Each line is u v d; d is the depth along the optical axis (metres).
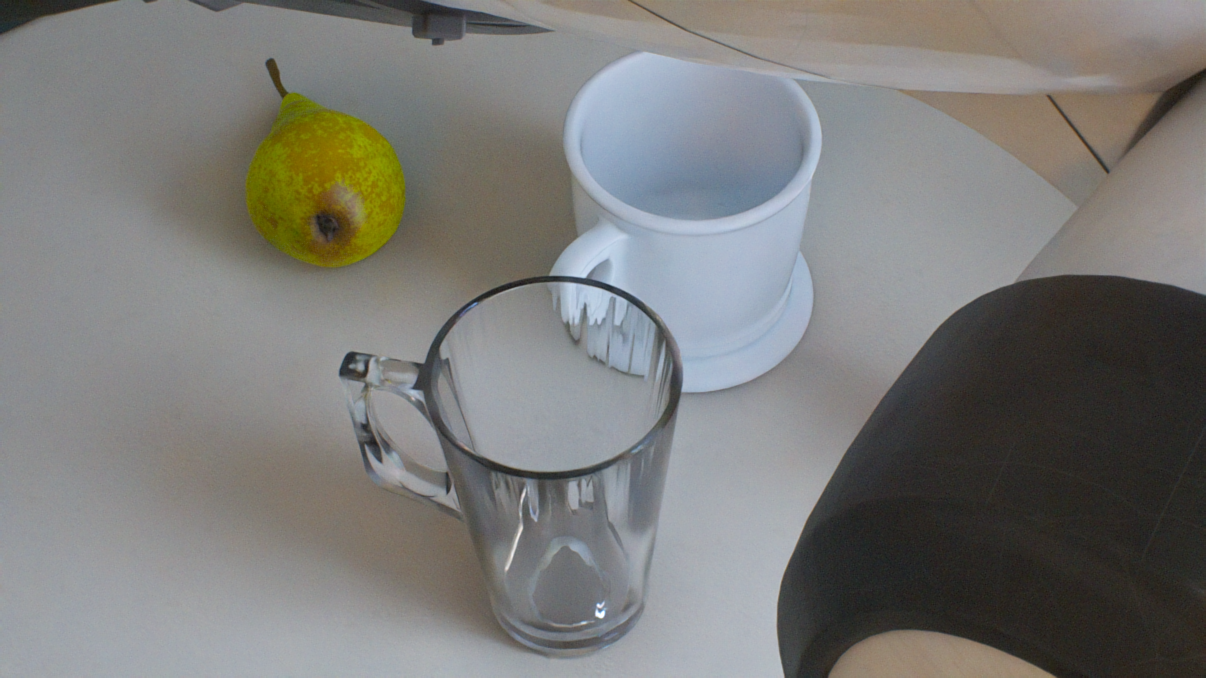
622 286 1.089
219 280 1.155
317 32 1.235
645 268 1.077
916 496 0.313
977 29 0.349
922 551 0.311
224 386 1.123
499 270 1.158
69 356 1.132
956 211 1.176
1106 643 0.296
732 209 1.151
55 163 1.191
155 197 1.180
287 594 1.067
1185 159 0.338
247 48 1.229
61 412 1.116
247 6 1.244
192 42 1.231
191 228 1.171
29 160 1.192
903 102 1.211
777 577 1.071
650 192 1.151
